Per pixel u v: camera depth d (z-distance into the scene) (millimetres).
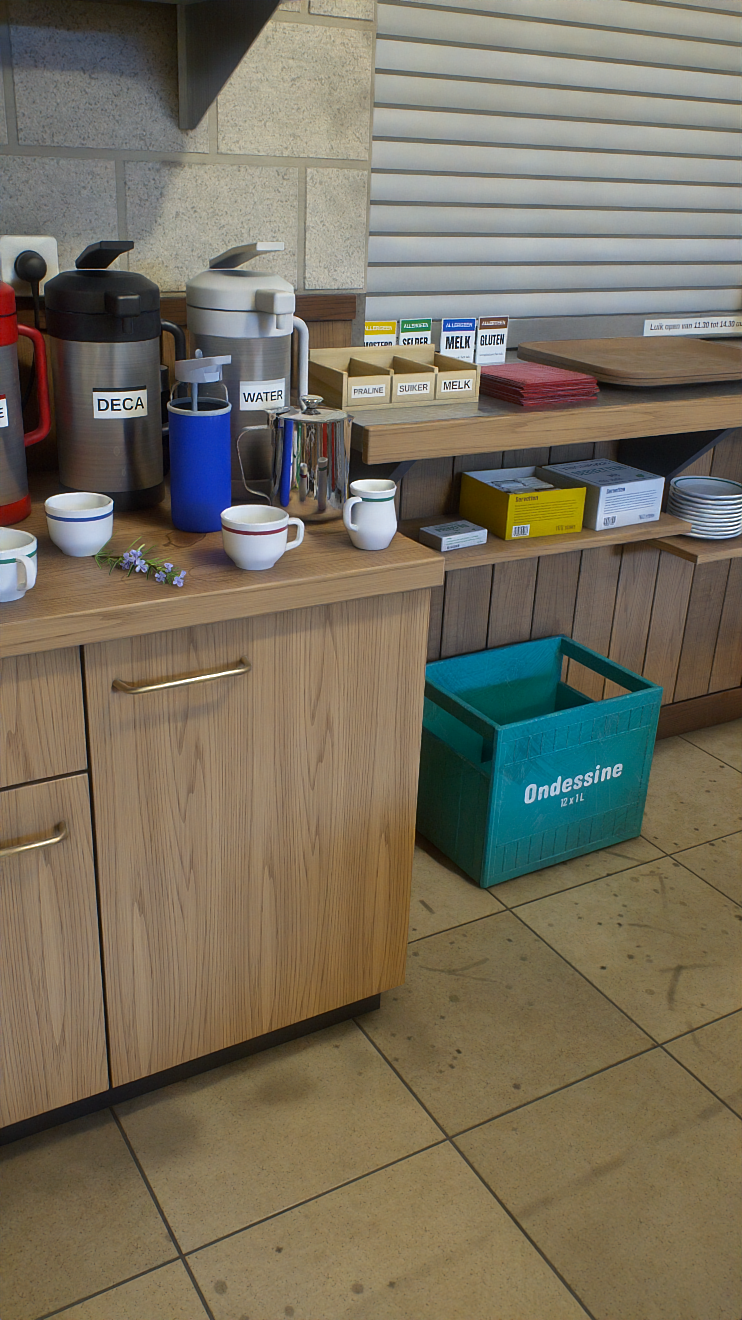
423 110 2125
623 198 2420
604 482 2135
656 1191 1542
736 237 2625
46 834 1340
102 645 1286
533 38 2178
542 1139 1617
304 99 1775
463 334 2148
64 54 1582
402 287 2234
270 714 1439
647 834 2374
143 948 1474
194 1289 1382
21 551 1222
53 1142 1576
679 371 2026
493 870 2153
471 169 2216
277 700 1436
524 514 2058
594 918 2099
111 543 1448
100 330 1469
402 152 2130
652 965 1982
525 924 2077
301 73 1757
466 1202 1514
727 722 2875
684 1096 1703
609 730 2182
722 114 2469
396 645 1500
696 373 2048
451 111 2154
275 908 1563
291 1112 1643
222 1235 1452
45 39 1563
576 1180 1554
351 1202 1506
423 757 2261
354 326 1965
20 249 1606
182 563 1389
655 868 2259
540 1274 1420
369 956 1692
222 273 1572
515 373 1946
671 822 2421
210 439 1451
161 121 1679
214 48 1575
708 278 2621
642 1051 1789
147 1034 1531
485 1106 1669
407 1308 1370
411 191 2168
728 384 2148
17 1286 1375
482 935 2039
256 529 1339
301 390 1714
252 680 1406
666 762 2667
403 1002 1868
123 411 1520
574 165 2328
